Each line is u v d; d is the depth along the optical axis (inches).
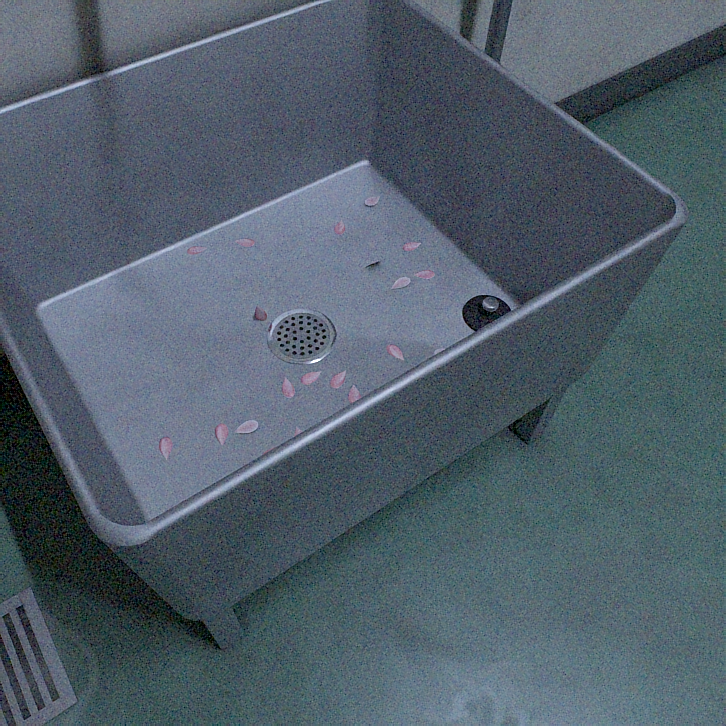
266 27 29.85
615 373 39.34
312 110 34.46
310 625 31.26
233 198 35.40
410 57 32.12
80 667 30.13
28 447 36.18
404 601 31.93
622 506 34.74
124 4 26.63
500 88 28.12
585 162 26.10
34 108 26.48
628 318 41.63
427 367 19.46
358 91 35.36
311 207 36.94
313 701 29.49
